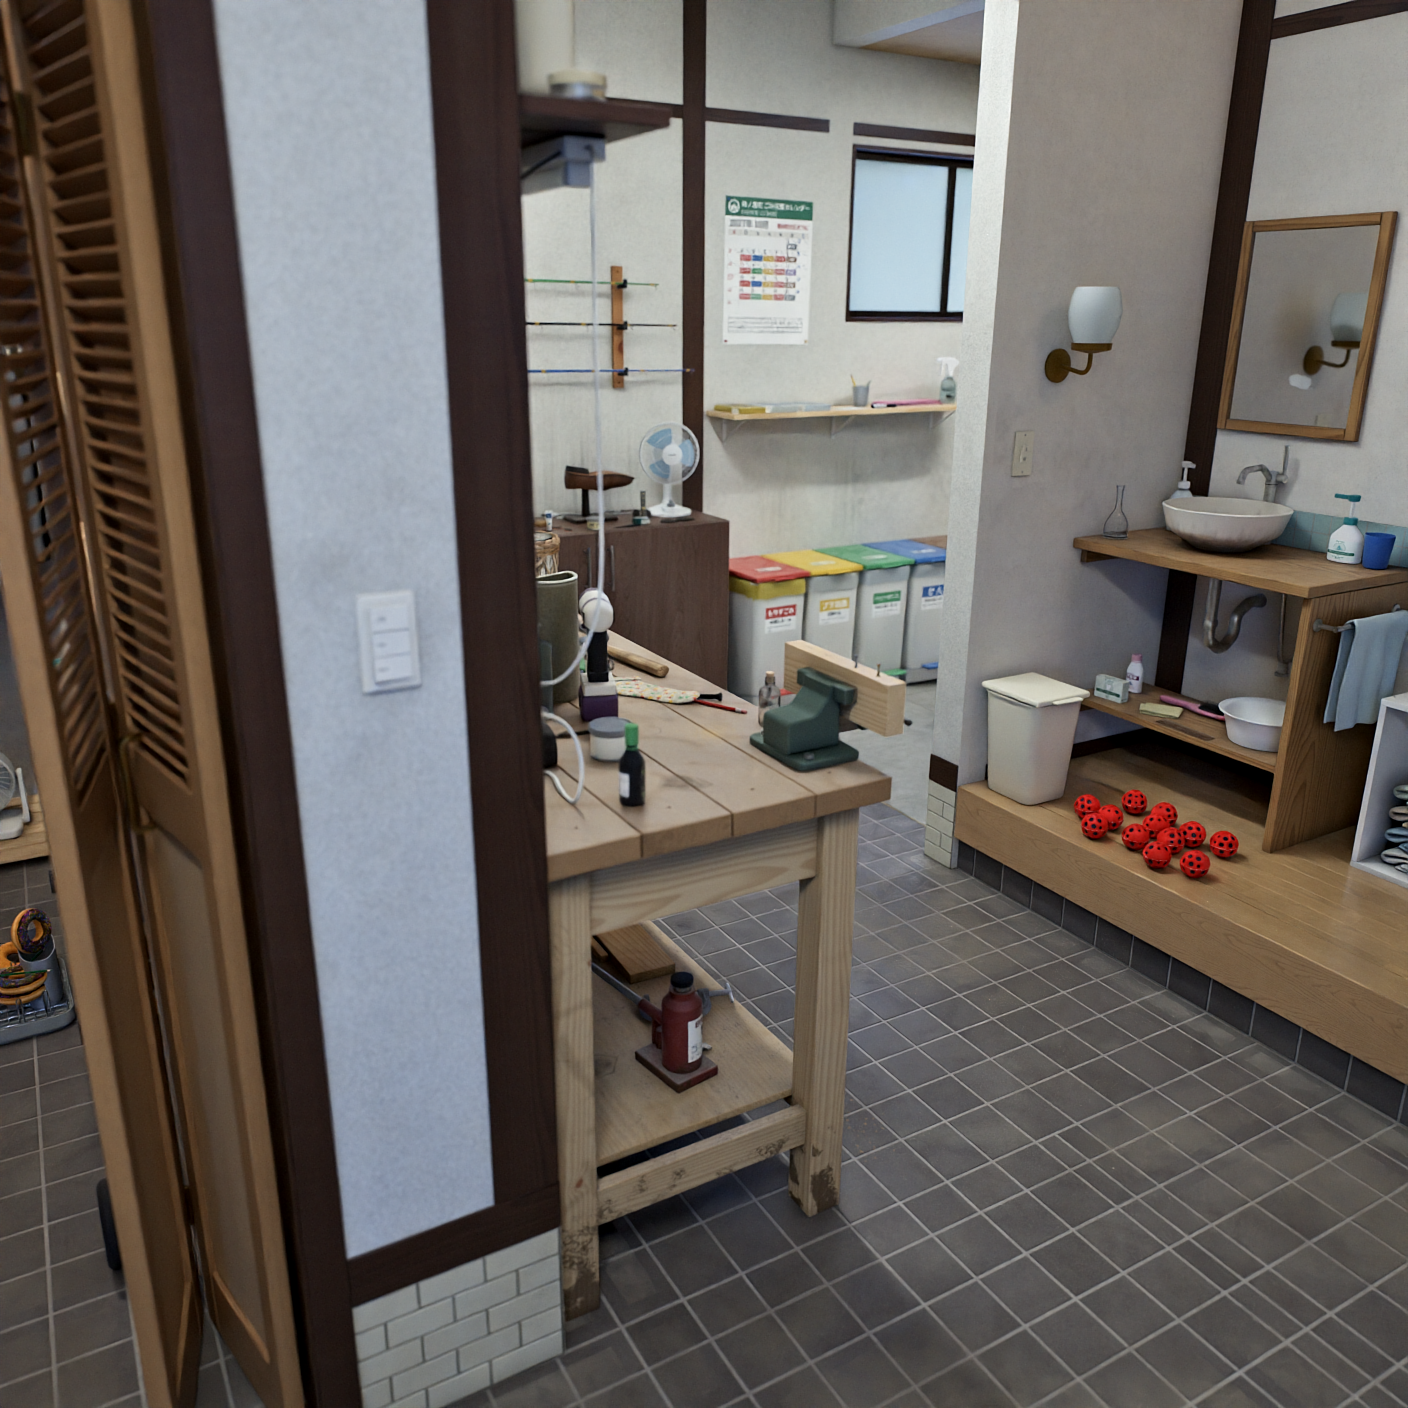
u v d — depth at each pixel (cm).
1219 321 337.7
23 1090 250.2
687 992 212.1
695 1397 180.1
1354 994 244.4
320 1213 156.9
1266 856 300.2
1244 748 312.2
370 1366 169.1
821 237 489.3
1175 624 366.1
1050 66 292.0
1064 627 348.8
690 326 470.0
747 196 467.7
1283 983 258.7
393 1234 165.5
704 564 454.2
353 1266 162.9
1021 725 324.6
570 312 444.4
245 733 135.0
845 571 485.8
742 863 188.0
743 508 505.9
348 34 122.4
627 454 471.9
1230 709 323.6
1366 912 272.2
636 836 170.3
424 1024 158.8
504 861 157.6
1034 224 302.8
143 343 123.3
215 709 137.3
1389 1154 233.4
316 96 122.5
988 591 329.5
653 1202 198.3
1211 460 346.6
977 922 321.7
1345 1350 189.0
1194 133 321.8
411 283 132.2
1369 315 299.0
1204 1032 272.9
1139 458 345.3
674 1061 214.3
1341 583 285.4
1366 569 299.2
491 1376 181.3
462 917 157.3
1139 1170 228.8
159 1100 174.2
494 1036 164.4
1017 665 343.2
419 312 133.5
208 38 115.1
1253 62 317.6
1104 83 301.8
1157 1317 195.0
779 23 454.9
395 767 146.8
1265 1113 245.2
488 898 157.9
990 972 297.2
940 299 536.7
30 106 135.7
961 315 542.8
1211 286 338.3
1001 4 287.1
